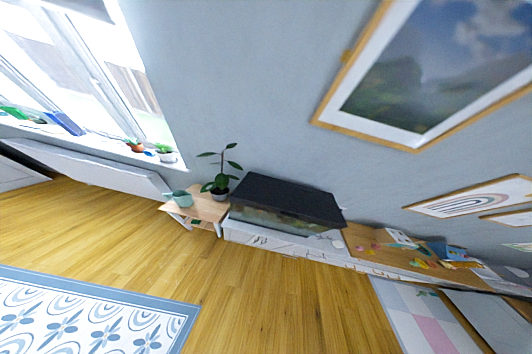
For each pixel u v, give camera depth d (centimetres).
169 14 30.7
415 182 59.1
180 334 71.8
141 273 89.4
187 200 71.9
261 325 82.6
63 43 50.5
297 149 56.3
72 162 91.0
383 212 85.5
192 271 97.6
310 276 116.3
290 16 27.7
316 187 76.6
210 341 72.4
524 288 100.8
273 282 104.9
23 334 60.6
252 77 37.9
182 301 82.9
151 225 119.4
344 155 54.3
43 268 79.9
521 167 44.6
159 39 34.8
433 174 53.7
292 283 107.7
